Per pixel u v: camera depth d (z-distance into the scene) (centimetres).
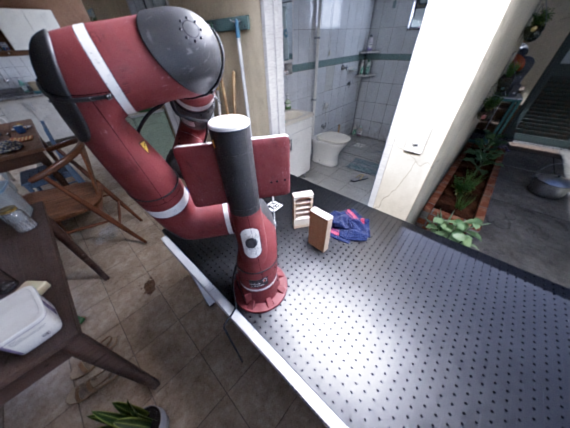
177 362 129.1
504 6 61.3
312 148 339.3
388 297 74.9
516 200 239.0
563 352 60.6
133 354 133.2
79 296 165.3
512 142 357.5
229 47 142.3
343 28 272.4
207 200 52.6
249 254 59.4
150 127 268.7
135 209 249.6
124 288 169.4
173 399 115.7
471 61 70.9
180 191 48.9
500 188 257.9
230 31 135.0
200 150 44.5
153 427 98.9
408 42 293.1
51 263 92.9
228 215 58.1
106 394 118.4
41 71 23.9
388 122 361.1
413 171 100.9
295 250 92.8
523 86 327.8
